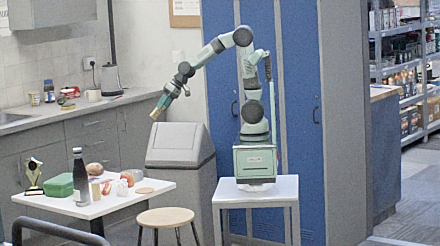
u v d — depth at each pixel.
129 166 5.782
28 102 5.691
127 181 3.944
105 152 5.582
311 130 4.685
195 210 4.867
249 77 3.882
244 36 3.834
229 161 5.124
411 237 5.116
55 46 5.850
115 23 6.230
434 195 5.973
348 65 4.784
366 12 4.920
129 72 6.235
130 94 5.807
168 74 5.980
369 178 5.112
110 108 5.588
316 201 4.760
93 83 6.186
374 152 5.257
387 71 6.904
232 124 5.049
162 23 5.919
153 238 4.997
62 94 5.759
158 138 4.949
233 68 4.957
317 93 4.609
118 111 5.652
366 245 5.041
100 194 3.769
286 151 4.828
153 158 4.887
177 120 6.013
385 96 5.313
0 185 4.873
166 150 4.890
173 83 3.917
